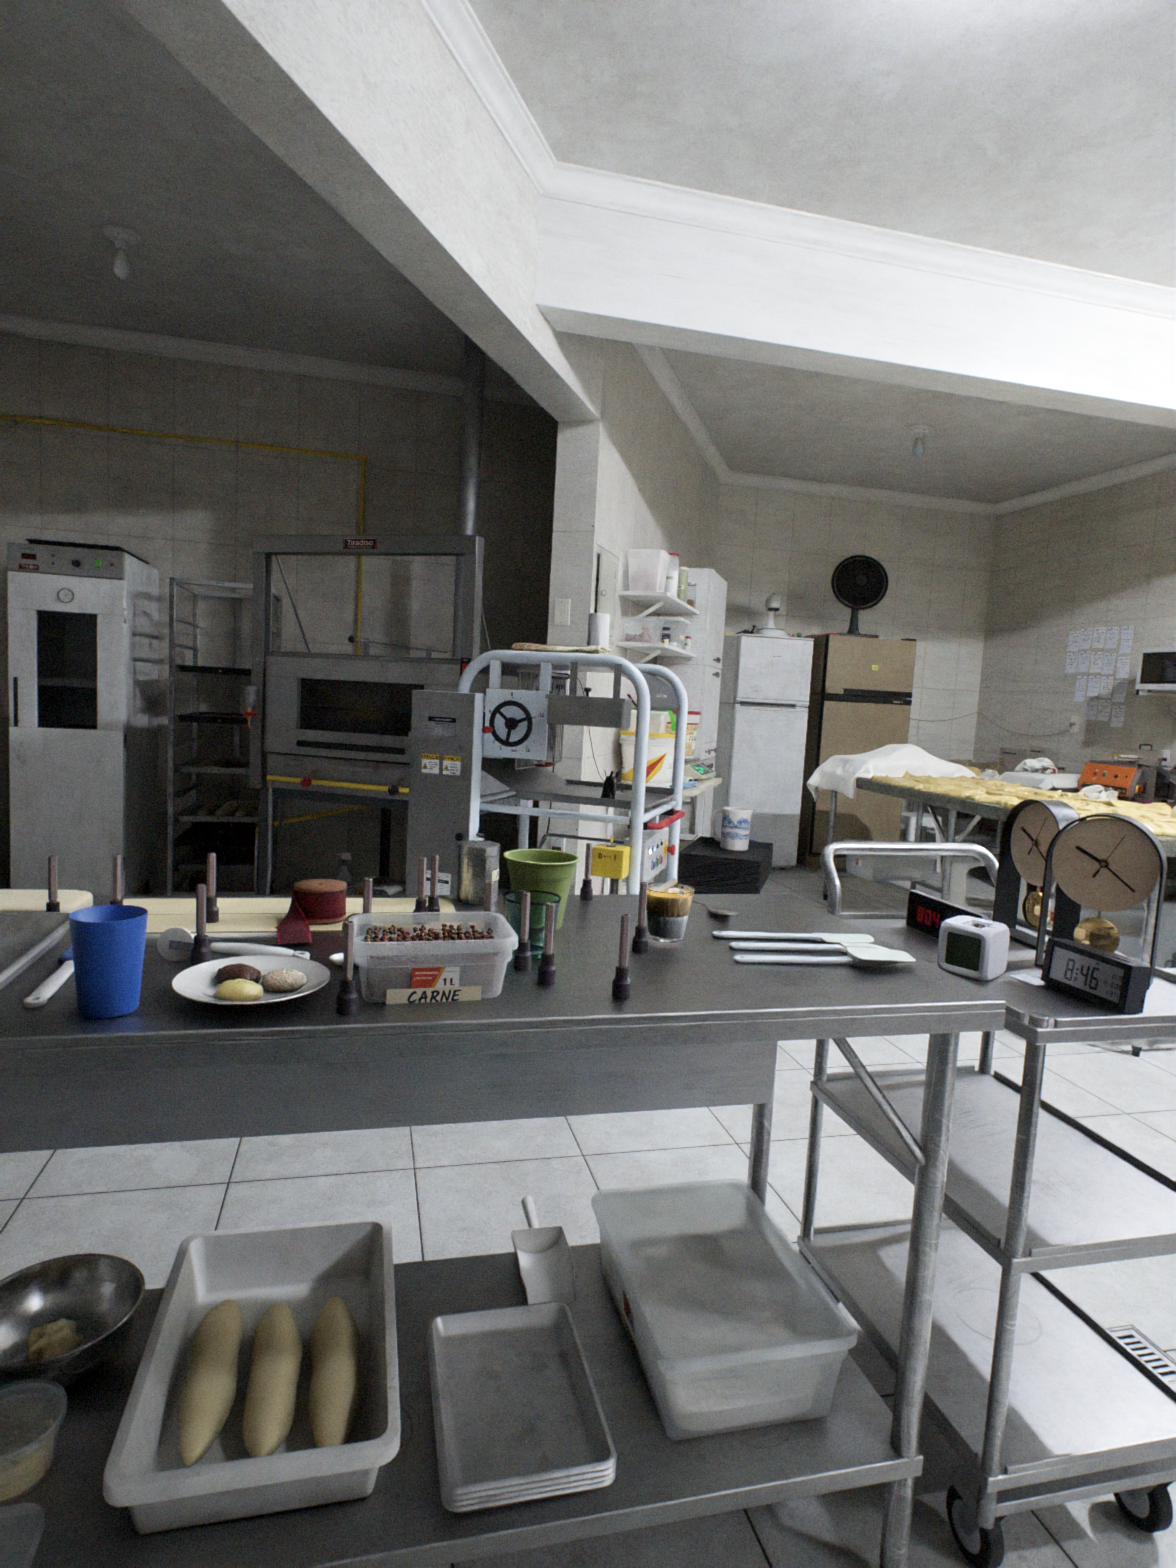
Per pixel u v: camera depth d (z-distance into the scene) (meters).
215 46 1.719
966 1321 1.524
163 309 4.390
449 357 4.820
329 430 5.037
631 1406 1.277
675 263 3.197
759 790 6.514
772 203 3.174
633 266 3.162
